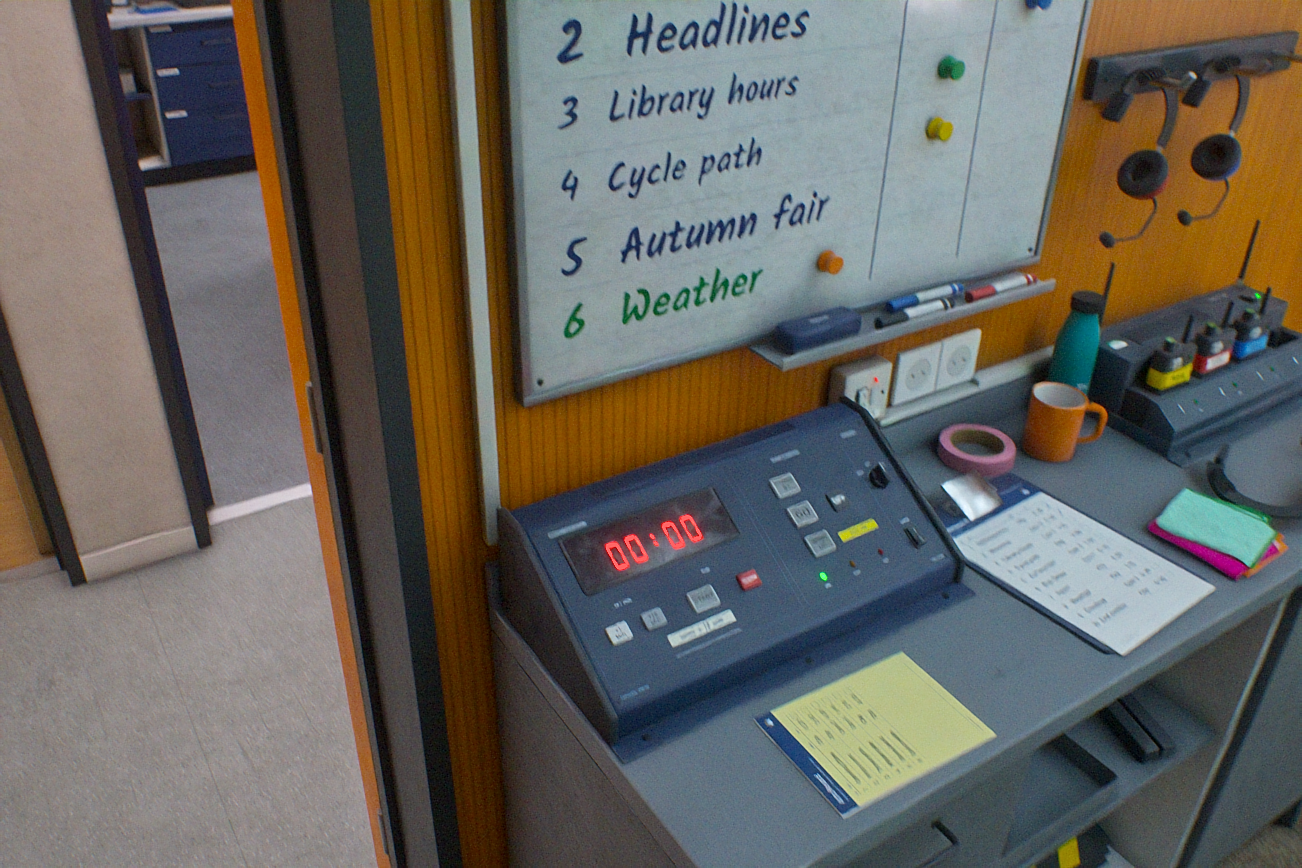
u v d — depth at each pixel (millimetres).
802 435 1384
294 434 3374
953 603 1330
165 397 2629
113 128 2302
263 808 2142
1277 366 1772
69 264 2381
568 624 1143
